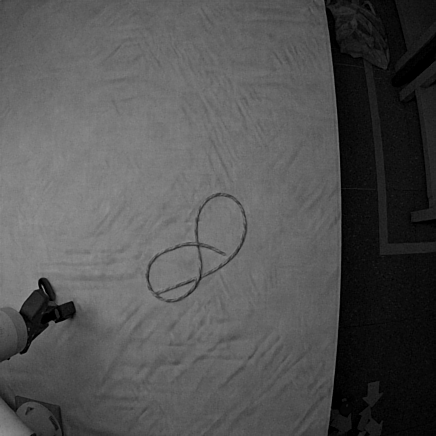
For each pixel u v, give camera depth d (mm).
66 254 813
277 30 845
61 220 818
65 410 788
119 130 830
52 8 856
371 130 1633
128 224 816
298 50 841
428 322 1572
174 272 809
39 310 580
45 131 832
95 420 787
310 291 805
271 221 815
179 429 785
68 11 855
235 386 792
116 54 843
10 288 808
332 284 805
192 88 835
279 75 836
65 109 835
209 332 800
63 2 857
